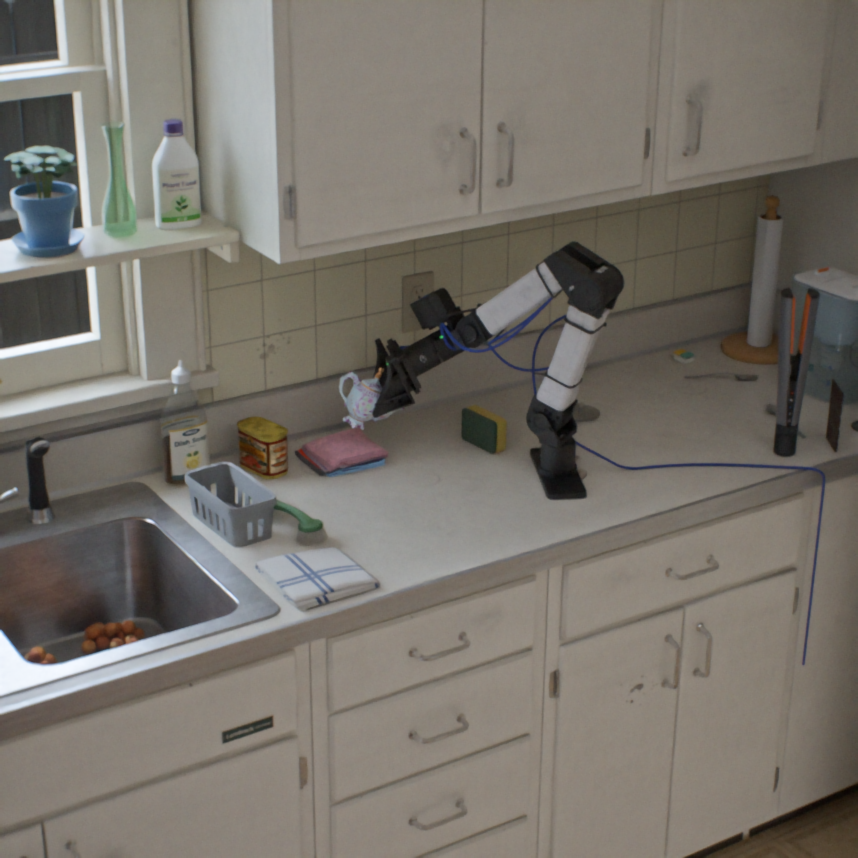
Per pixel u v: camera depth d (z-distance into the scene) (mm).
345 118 2713
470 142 2827
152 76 2838
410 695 2837
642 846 3308
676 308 3668
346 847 2882
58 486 3019
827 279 3383
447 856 3023
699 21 3028
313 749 2780
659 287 3637
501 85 2850
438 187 2856
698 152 3137
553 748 3089
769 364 3613
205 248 3021
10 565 2849
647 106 3049
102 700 2480
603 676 3074
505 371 3475
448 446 3222
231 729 2656
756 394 3464
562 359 2989
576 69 2921
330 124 2702
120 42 2804
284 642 2623
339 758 2801
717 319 3746
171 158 2807
